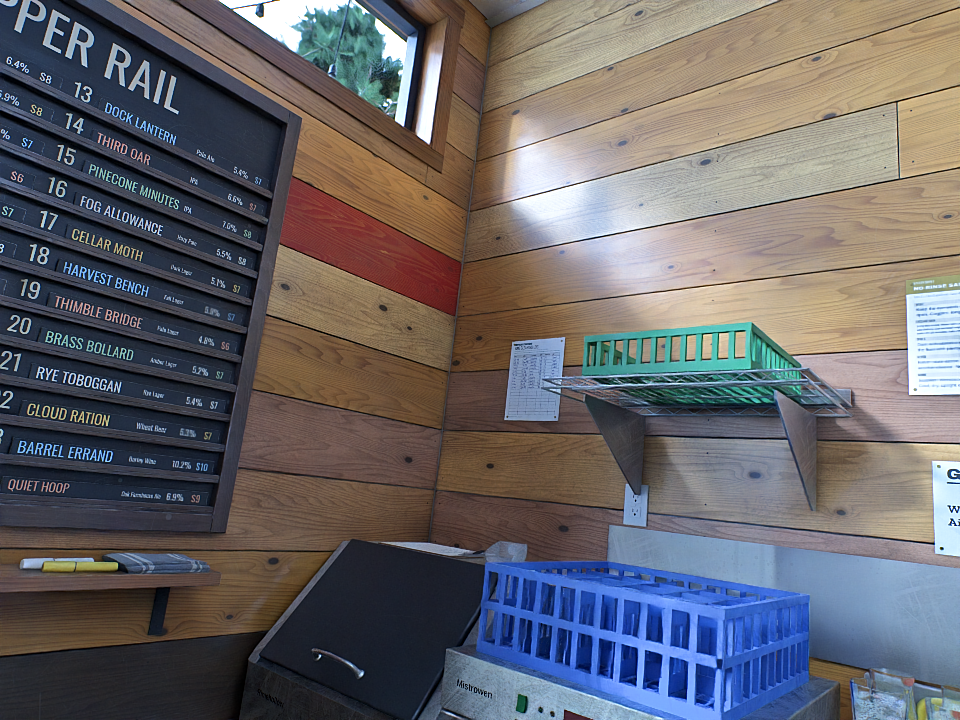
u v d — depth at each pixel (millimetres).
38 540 1388
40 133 1417
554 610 1205
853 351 1571
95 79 1509
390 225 2236
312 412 1950
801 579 1523
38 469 1384
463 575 1583
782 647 1217
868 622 1420
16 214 1364
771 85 1866
